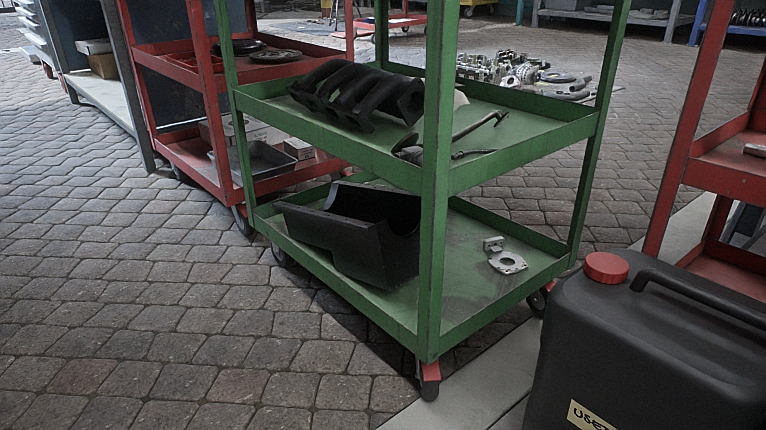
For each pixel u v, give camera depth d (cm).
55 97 315.2
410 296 109.9
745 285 111.5
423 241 80.8
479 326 100.2
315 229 119.7
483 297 109.2
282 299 131.1
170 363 111.7
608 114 266.6
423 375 95.0
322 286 135.8
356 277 112.7
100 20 297.8
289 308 127.8
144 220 170.5
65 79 294.0
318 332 119.8
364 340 117.5
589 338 69.1
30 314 127.3
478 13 658.8
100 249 154.3
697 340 64.3
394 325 97.0
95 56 277.2
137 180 200.0
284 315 125.4
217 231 163.1
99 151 229.5
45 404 101.9
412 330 100.2
